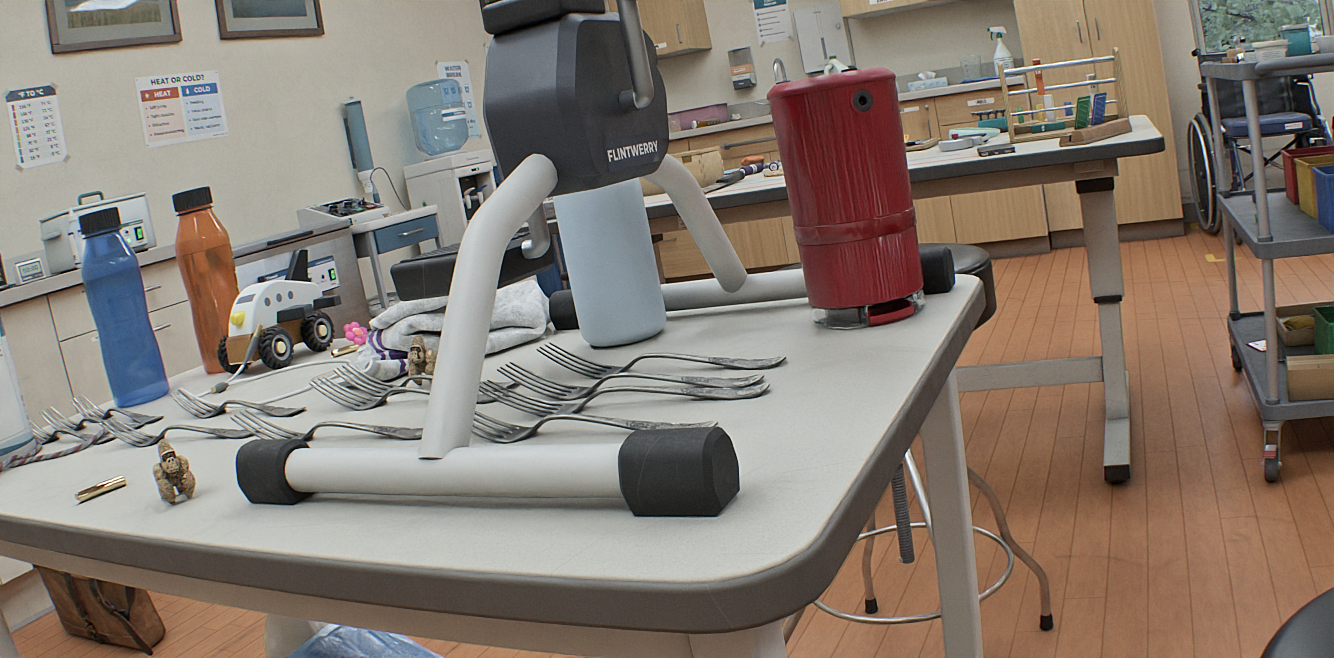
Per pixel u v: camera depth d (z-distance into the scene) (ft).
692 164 8.038
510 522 1.468
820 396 1.824
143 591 6.618
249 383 3.131
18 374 7.379
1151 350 9.468
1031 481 7.034
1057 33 14.797
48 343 7.704
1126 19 14.282
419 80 15.793
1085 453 7.309
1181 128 15.731
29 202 9.252
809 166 2.234
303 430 2.309
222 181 11.938
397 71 15.294
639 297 2.570
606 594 1.220
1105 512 6.243
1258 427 6.942
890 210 2.238
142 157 10.754
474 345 1.636
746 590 1.161
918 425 1.744
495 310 2.947
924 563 6.148
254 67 12.504
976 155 6.446
